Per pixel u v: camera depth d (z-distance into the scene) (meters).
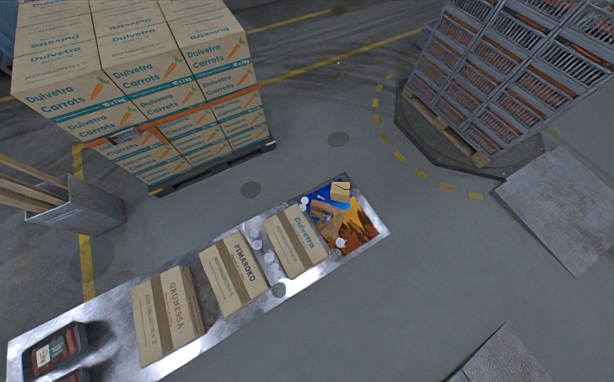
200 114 1.537
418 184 2.106
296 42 3.139
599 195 2.070
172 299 0.873
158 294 0.879
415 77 2.299
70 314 0.931
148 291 0.883
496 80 1.702
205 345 0.894
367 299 1.636
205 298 0.972
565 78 1.354
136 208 1.918
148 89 1.239
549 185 2.080
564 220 1.941
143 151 1.541
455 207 2.004
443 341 1.527
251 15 3.444
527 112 1.602
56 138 2.244
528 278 1.735
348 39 3.208
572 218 1.954
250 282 0.909
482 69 1.729
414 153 2.277
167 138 1.557
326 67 2.894
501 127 1.816
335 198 1.177
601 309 1.647
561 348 1.527
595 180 2.138
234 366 1.434
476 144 2.037
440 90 2.117
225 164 2.043
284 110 2.512
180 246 1.778
